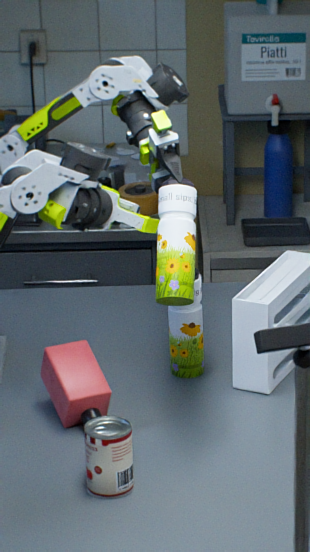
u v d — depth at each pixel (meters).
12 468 2.411
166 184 2.432
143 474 2.391
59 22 3.929
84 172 2.168
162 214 2.424
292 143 4.098
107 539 2.211
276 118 3.730
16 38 3.939
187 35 3.962
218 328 2.929
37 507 2.297
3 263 3.453
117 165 3.846
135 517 2.268
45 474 2.392
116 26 3.942
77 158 2.161
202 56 3.987
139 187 3.467
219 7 3.938
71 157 2.165
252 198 4.100
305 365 1.867
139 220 2.235
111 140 4.064
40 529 2.238
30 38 3.895
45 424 2.553
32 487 2.354
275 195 3.905
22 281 3.473
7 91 3.994
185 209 2.415
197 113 4.048
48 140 3.952
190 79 4.010
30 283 3.429
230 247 3.746
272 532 2.227
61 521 2.259
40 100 4.008
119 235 3.410
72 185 2.174
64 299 3.069
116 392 2.667
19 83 3.987
